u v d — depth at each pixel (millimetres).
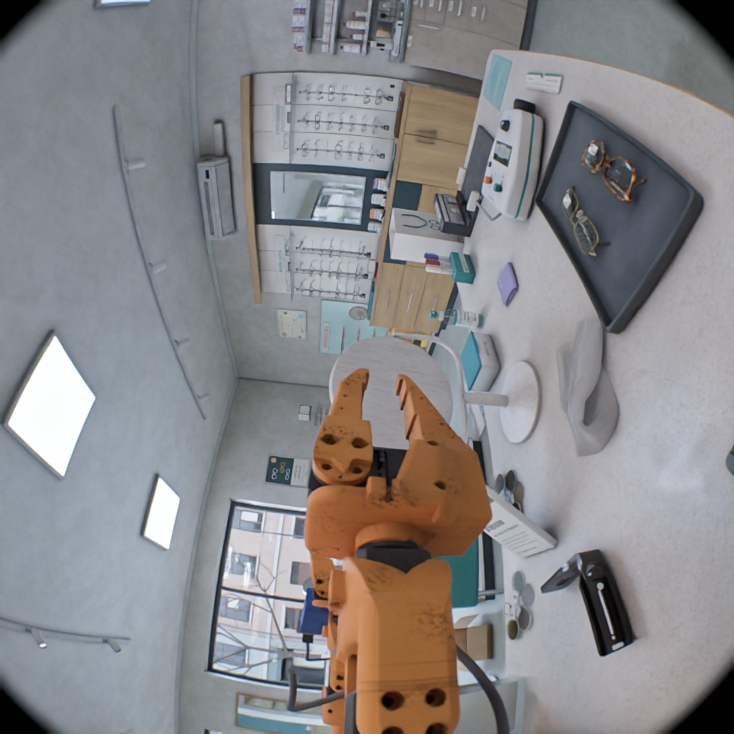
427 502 107
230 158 2782
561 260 467
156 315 2639
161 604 2554
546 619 353
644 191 262
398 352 601
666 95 180
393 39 1924
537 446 500
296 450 4609
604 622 215
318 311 4207
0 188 778
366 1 1660
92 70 1013
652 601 191
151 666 2018
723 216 160
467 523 113
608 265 346
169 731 1762
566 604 325
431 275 3237
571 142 393
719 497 157
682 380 230
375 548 105
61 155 1122
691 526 181
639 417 288
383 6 1651
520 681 340
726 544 131
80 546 1554
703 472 185
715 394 185
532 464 506
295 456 4552
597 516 325
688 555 171
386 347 600
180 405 3287
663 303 260
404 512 108
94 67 1014
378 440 511
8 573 832
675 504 210
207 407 4077
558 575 313
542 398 505
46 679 691
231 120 2492
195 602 3147
